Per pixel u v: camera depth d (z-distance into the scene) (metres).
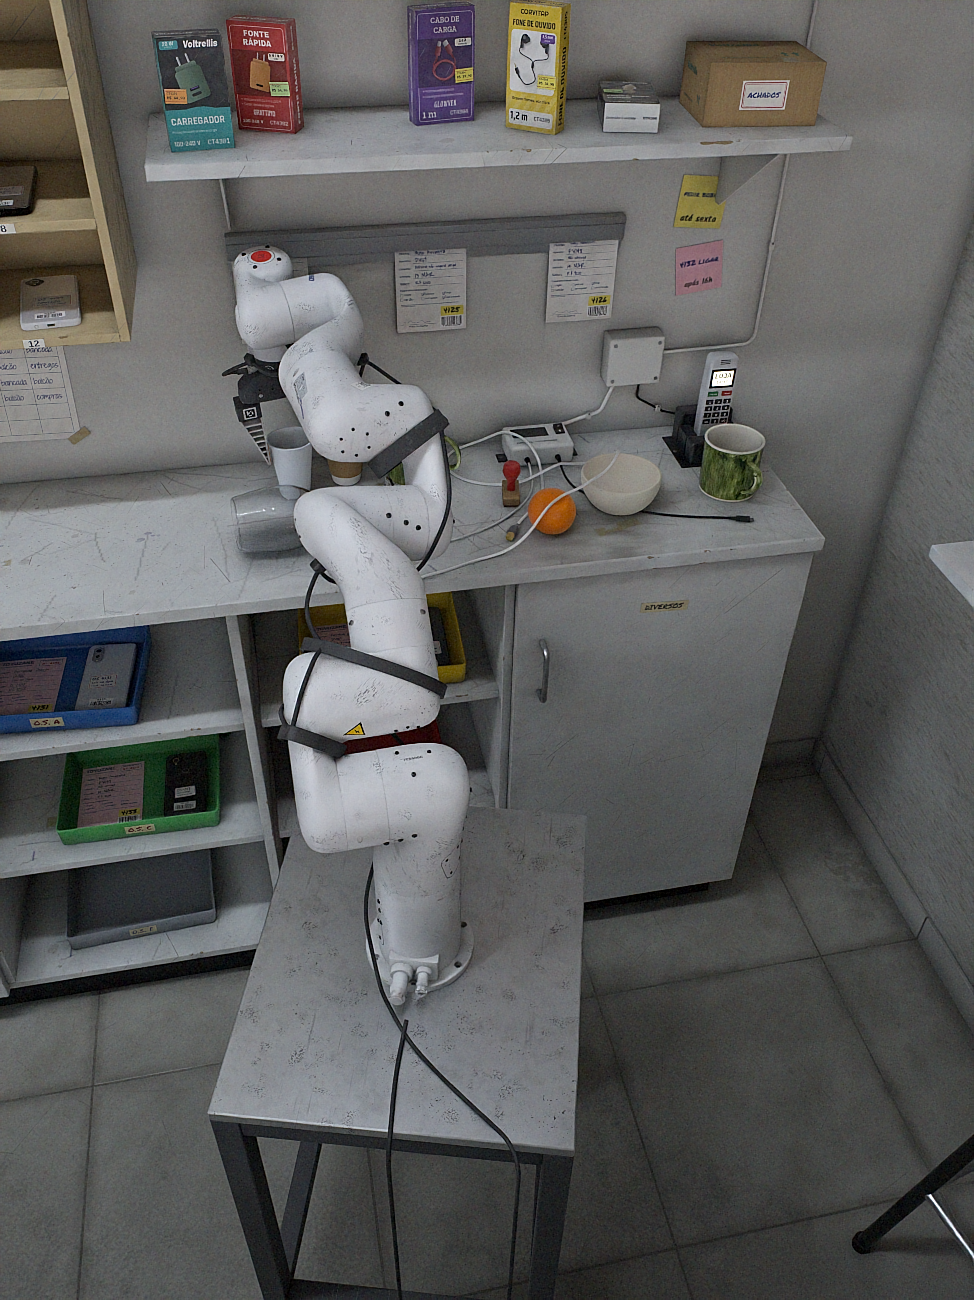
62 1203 1.742
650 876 2.082
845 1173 1.803
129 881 2.090
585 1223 1.734
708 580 1.634
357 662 1.081
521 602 1.586
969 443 1.817
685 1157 1.817
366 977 1.258
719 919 2.181
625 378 1.751
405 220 1.561
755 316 1.773
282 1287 1.426
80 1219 1.724
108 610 1.455
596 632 1.654
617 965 2.095
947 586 1.926
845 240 1.721
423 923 1.187
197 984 2.046
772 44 1.443
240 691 1.607
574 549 1.584
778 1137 1.846
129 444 1.691
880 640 2.171
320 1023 1.213
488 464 1.760
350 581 1.110
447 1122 1.130
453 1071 1.173
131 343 1.592
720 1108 1.883
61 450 1.674
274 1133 1.151
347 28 1.393
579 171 1.567
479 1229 1.724
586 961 2.101
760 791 2.445
